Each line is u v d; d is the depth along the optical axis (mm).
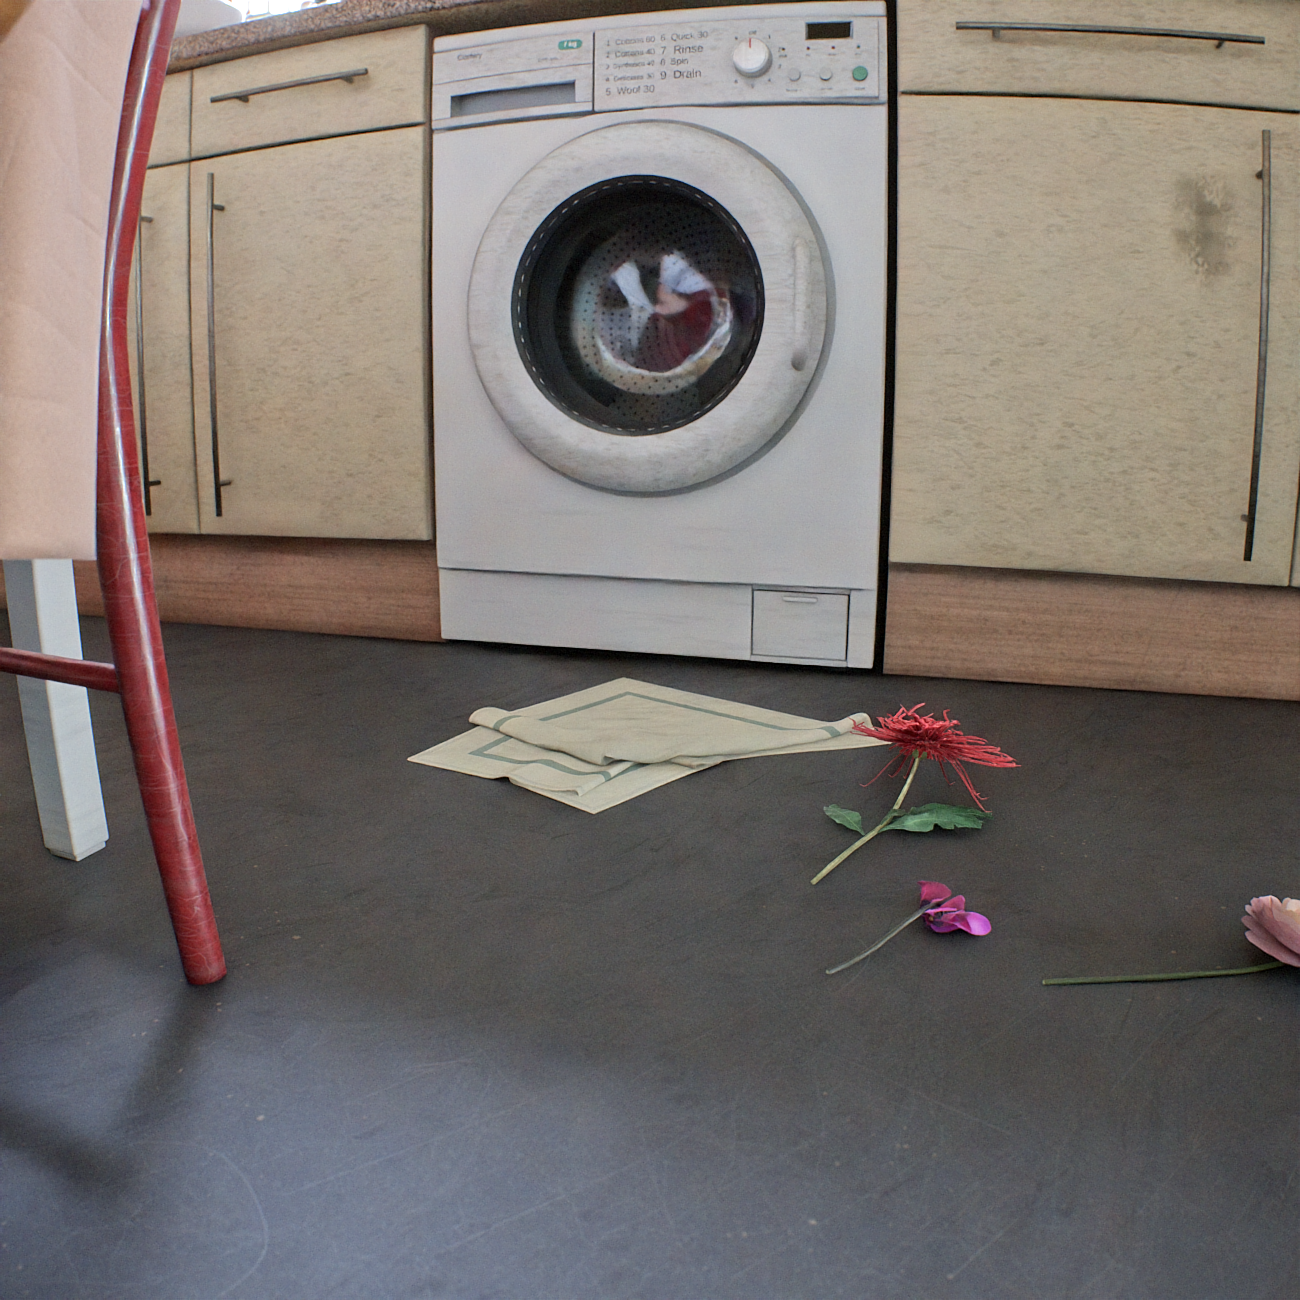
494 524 1375
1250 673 1206
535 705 1189
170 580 1587
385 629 1501
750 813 889
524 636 1412
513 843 824
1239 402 1097
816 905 724
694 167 1156
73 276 453
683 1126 491
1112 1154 453
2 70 383
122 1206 406
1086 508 1172
